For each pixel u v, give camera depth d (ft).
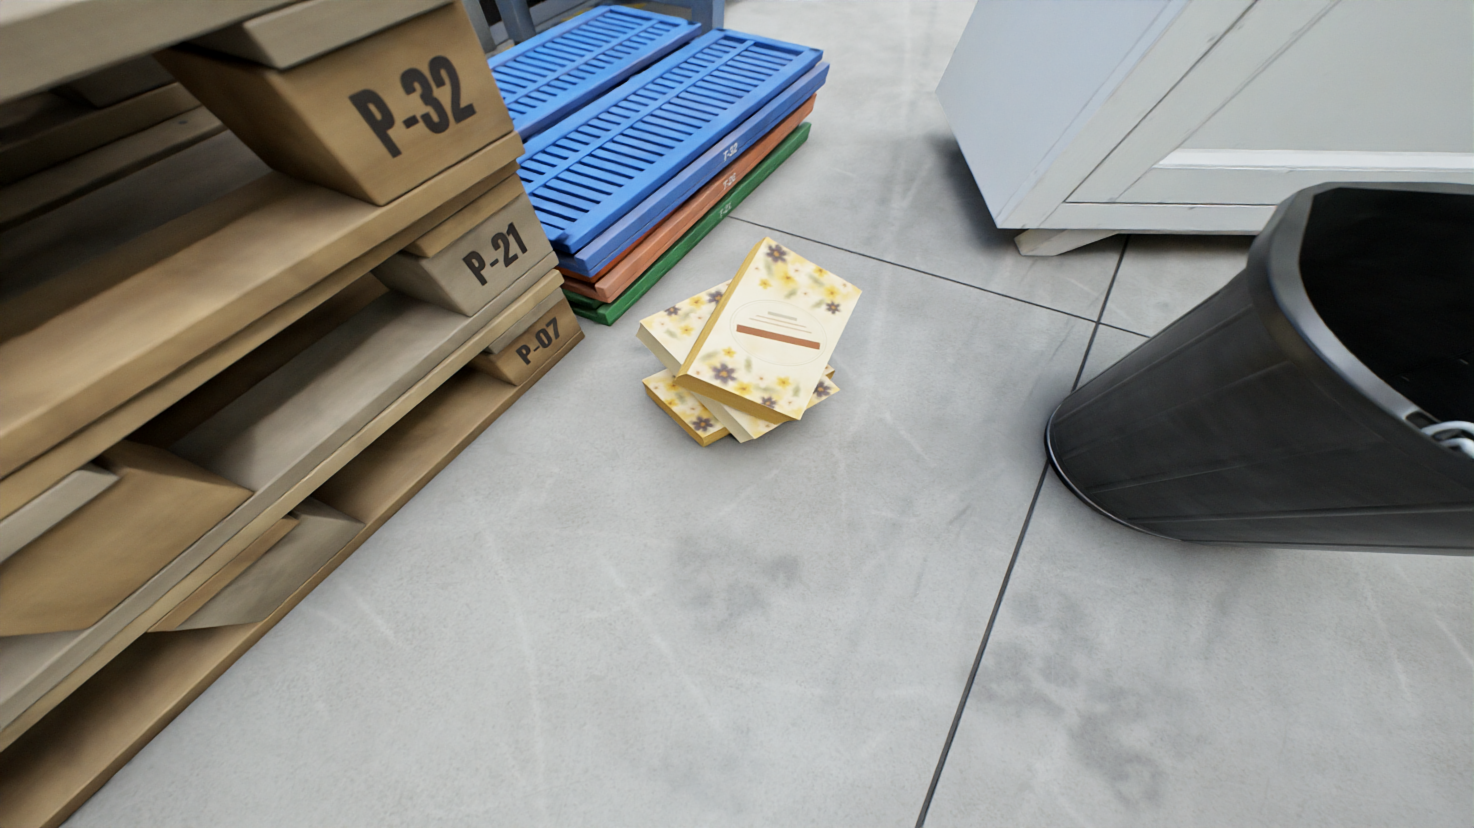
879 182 2.316
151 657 1.182
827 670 1.242
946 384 1.712
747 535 1.420
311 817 1.075
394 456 1.470
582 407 1.637
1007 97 1.796
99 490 0.733
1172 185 1.649
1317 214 1.002
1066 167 1.576
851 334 1.823
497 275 1.229
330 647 1.250
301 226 0.808
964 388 1.704
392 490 1.414
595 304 1.712
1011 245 2.099
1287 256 0.848
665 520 1.439
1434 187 0.961
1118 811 1.105
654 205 1.605
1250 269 0.869
